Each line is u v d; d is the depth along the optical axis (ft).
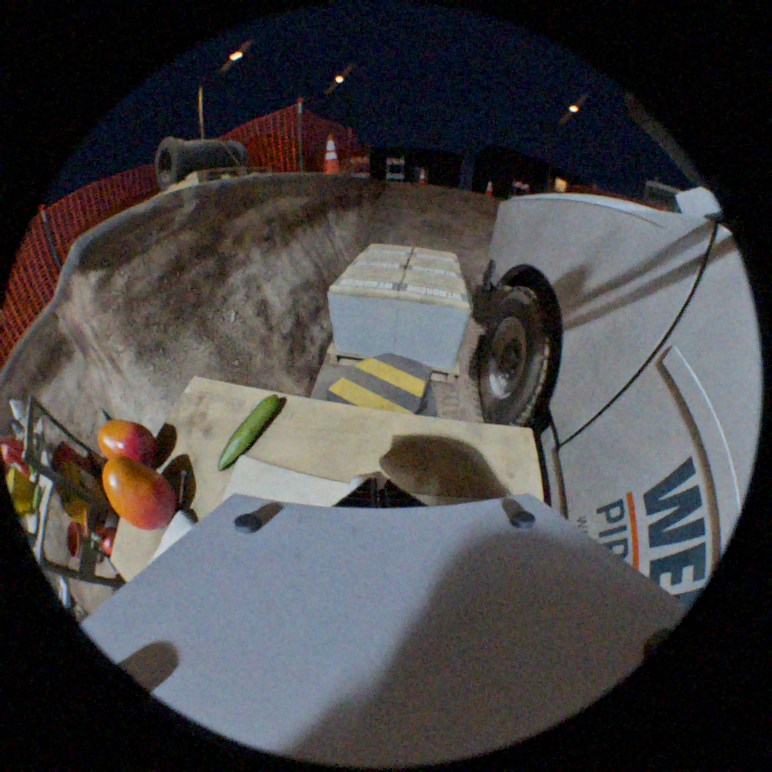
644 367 0.840
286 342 4.340
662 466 0.528
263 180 3.116
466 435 1.188
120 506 0.453
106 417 2.889
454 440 1.169
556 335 2.293
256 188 3.078
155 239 1.555
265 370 3.818
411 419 1.259
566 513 1.389
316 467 1.060
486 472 1.038
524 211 2.477
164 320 2.065
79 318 1.221
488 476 1.023
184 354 2.455
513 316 3.294
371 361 3.890
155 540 0.631
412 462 1.089
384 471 1.058
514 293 3.187
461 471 1.050
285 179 3.768
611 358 1.180
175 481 0.900
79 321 1.319
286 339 4.357
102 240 0.769
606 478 1.027
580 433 1.477
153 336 1.916
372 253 5.200
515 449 1.116
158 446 1.025
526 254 2.650
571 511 1.303
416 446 1.149
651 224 0.454
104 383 2.268
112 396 2.080
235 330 3.358
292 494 0.947
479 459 1.089
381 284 3.856
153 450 0.881
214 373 2.903
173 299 2.135
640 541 0.476
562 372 1.897
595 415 1.337
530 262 2.557
